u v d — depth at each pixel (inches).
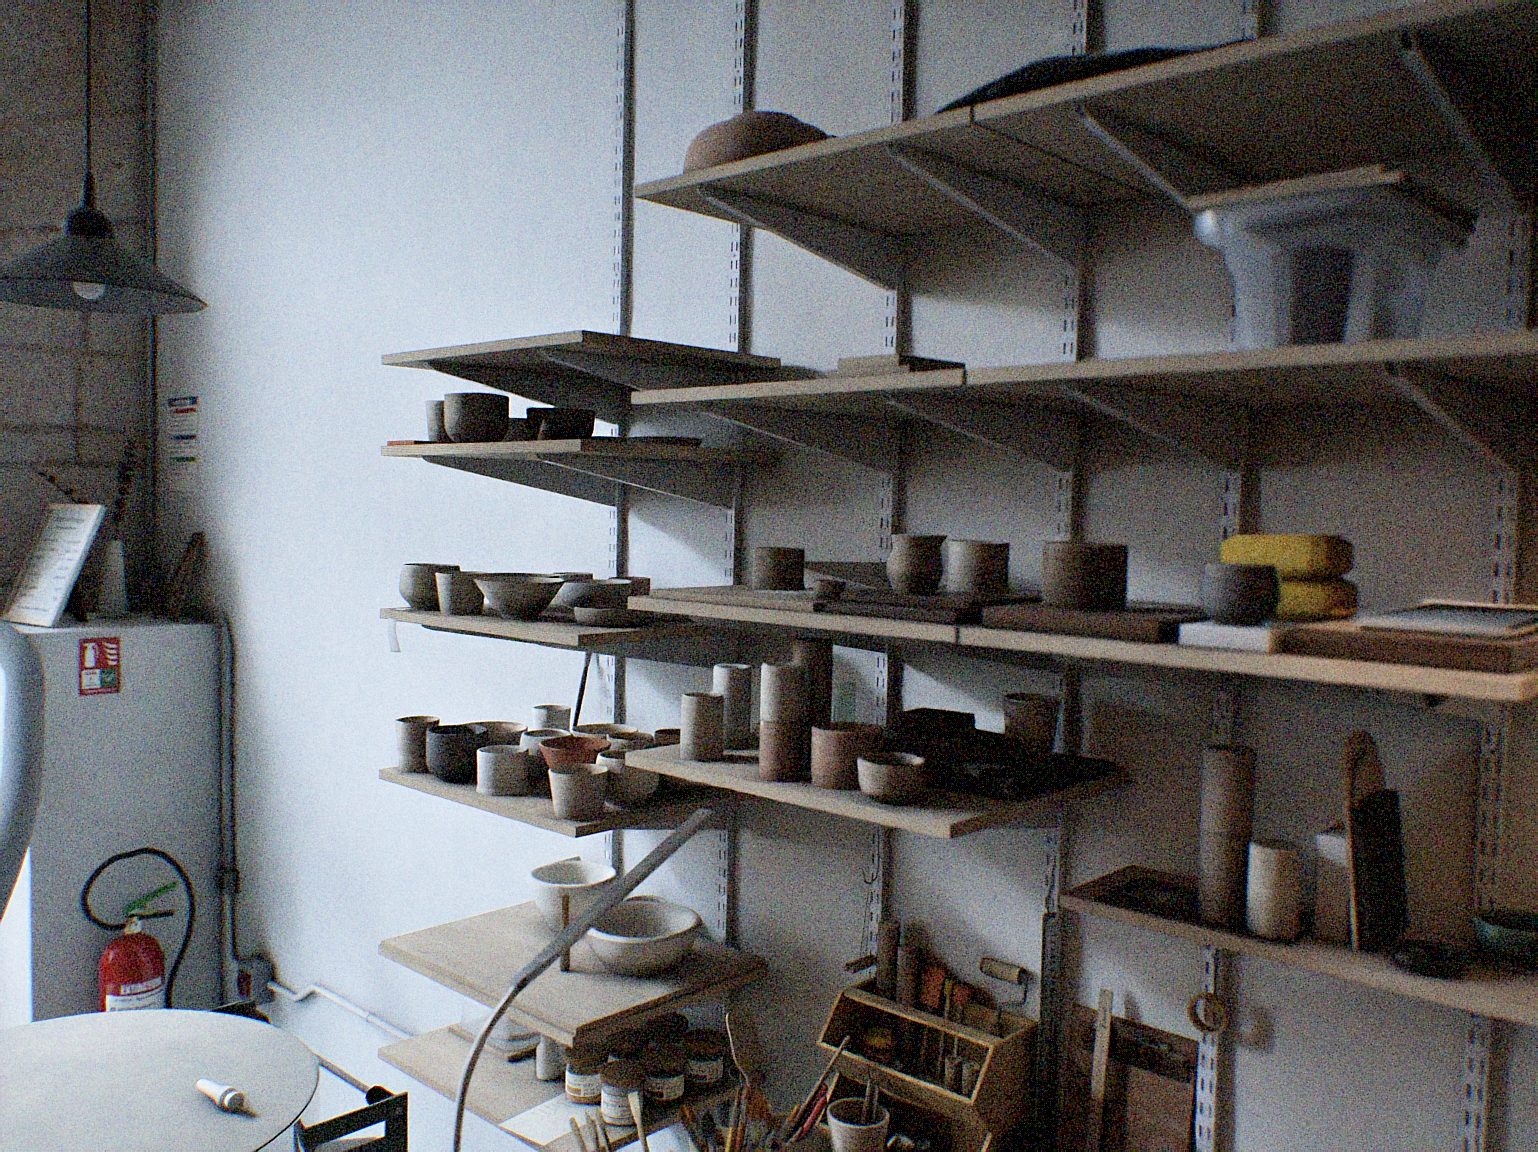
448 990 116.85
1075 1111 71.99
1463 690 42.78
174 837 144.22
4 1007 140.14
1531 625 45.89
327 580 130.25
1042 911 73.60
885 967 79.77
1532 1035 57.23
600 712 101.18
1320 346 45.71
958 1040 76.81
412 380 118.63
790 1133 74.35
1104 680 71.30
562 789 76.73
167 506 156.81
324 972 132.59
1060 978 73.57
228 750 144.99
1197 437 61.73
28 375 149.46
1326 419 62.80
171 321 154.85
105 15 153.60
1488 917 56.40
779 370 87.39
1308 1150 64.15
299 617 134.47
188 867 145.55
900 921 81.39
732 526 89.90
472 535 112.60
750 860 90.31
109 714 138.45
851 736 63.44
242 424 142.49
